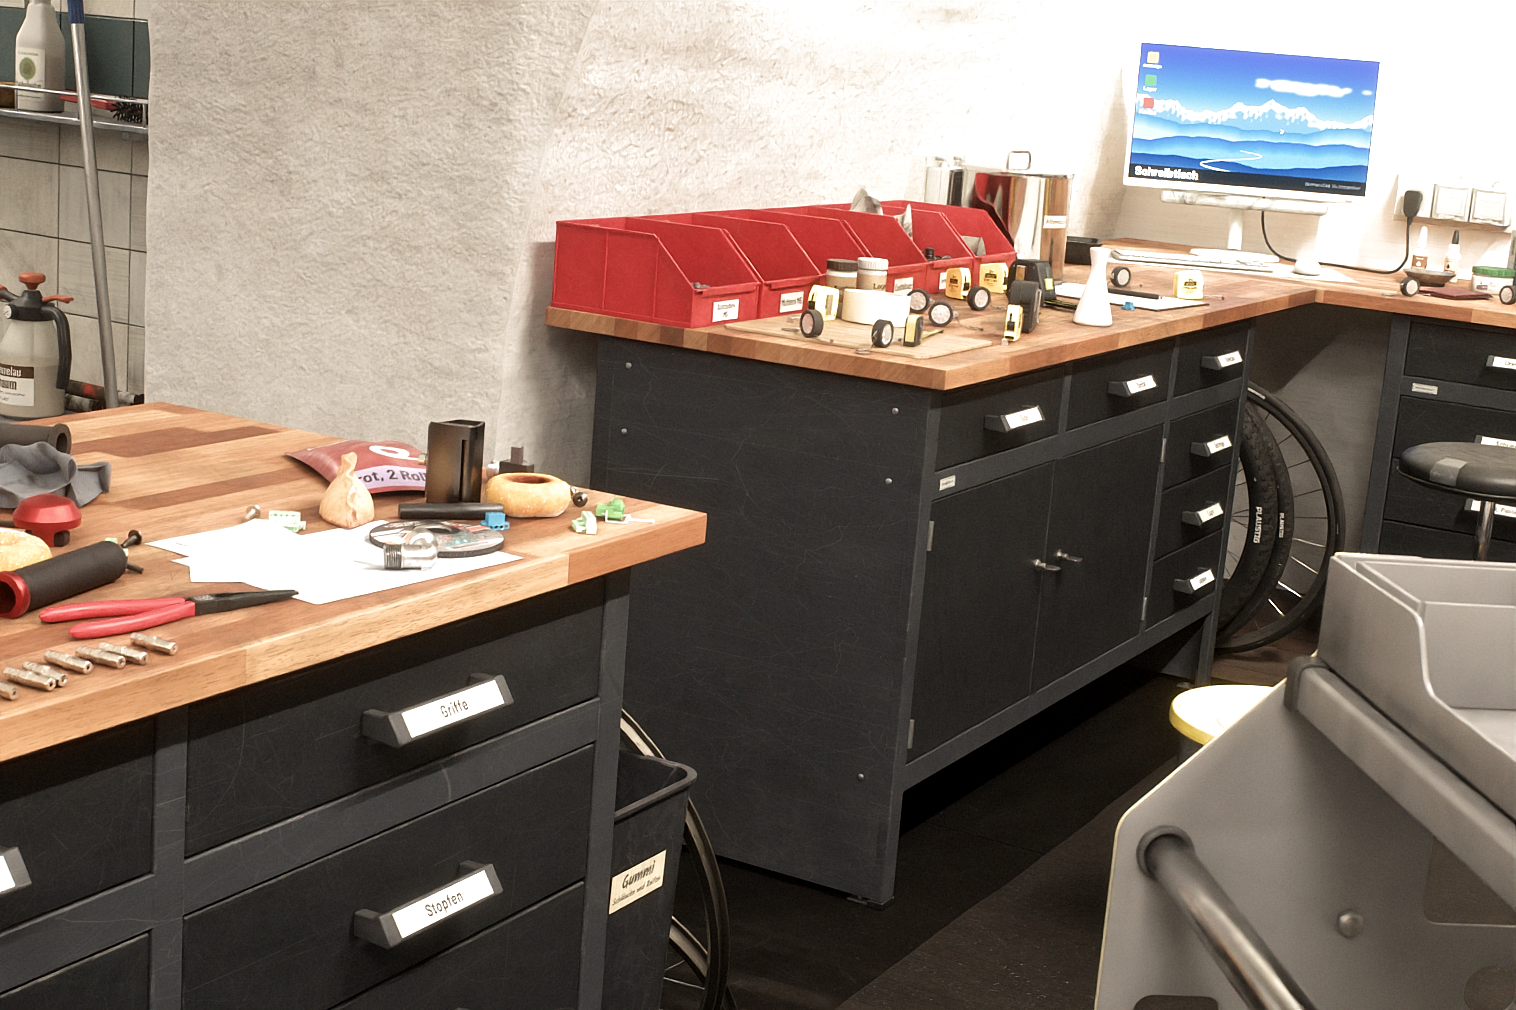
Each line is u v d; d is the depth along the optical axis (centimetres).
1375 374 541.2
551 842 201.7
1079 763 411.1
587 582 199.8
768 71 388.7
